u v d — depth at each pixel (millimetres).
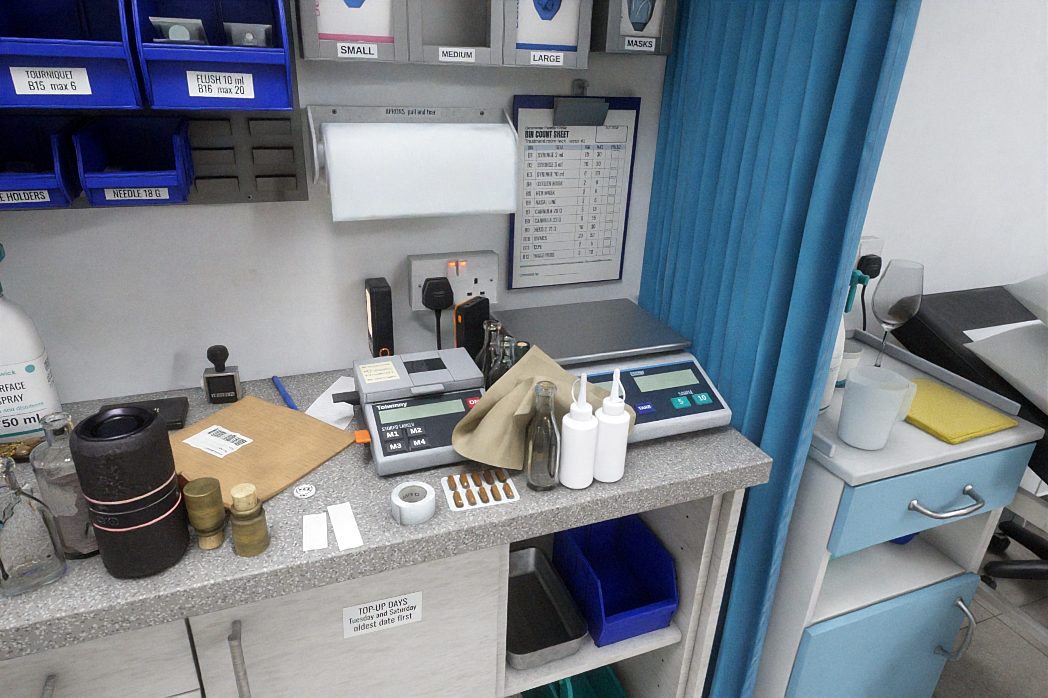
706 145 992
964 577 1248
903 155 1364
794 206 850
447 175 920
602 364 965
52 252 877
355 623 788
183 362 995
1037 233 1627
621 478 838
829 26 767
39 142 799
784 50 833
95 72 642
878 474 989
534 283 1153
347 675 817
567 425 780
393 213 911
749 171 907
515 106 1017
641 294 1217
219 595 659
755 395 960
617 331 1027
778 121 846
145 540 633
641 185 1165
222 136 879
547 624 1100
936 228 1487
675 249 1093
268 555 687
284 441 876
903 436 1080
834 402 1180
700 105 970
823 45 775
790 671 1164
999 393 1239
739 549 1037
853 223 811
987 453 1088
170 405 928
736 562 1050
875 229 1418
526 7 908
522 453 833
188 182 789
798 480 977
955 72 1328
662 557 1101
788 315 890
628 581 1196
